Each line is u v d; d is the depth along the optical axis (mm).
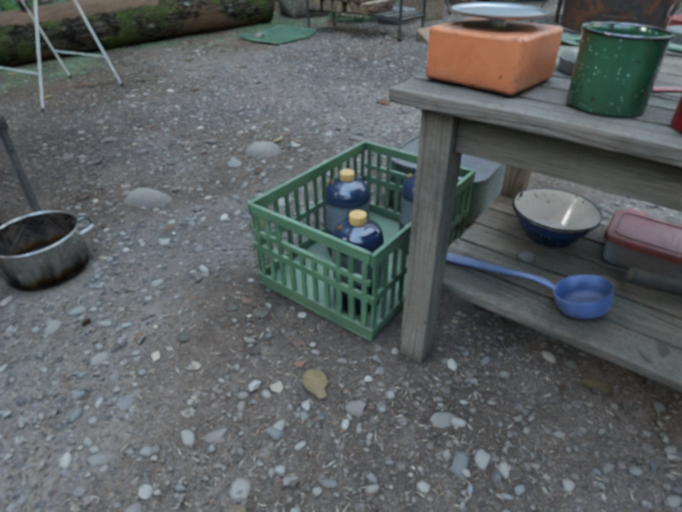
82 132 1796
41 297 959
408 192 973
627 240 738
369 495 616
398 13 3269
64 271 983
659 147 408
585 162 483
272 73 2505
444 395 748
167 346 842
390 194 1238
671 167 434
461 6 558
